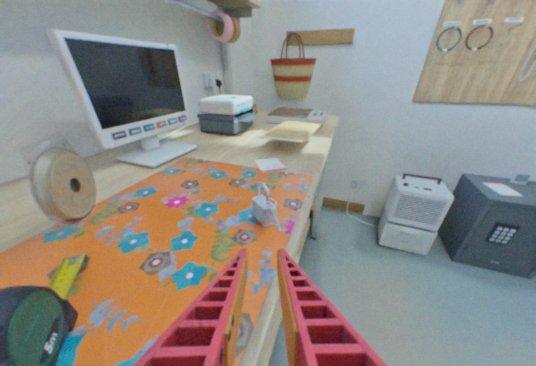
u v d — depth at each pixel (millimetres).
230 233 357
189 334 65
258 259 309
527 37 1112
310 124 781
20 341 168
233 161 628
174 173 553
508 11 1092
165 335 61
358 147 1641
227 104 793
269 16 1432
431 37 1232
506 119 1296
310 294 90
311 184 509
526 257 1285
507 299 1220
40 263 303
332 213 1905
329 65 1451
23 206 425
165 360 54
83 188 380
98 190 479
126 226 370
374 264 1415
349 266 1400
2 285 273
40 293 195
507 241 1268
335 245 1564
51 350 195
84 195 381
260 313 243
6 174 511
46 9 531
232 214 402
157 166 595
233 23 1000
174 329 64
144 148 650
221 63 1230
